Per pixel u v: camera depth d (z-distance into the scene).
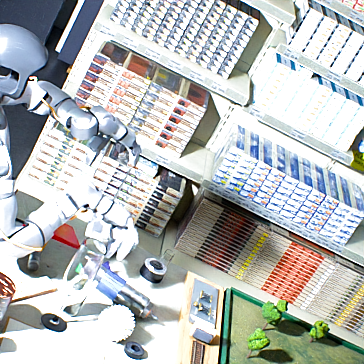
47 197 3.493
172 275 2.150
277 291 3.678
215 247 3.612
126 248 1.888
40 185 3.546
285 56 3.237
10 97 1.764
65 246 2.033
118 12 3.266
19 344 1.661
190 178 3.436
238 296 2.214
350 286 3.638
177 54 3.314
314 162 3.674
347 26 3.231
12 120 4.309
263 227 3.551
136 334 1.875
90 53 3.549
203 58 3.316
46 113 2.049
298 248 3.579
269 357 2.043
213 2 3.218
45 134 3.721
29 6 5.096
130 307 1.909
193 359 1.860
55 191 3.563
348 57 3.257
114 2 3.447
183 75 3.556
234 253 3.615
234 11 3.226
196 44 3.295
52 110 1.995
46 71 5.024
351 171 3.677
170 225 3.785
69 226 2.111
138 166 3.503
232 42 3.279
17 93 1.744
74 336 1.769
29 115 4.445
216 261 3.640
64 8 5.673
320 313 3.709
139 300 1.907
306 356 2.123
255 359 2.008
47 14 5.109
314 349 2.168
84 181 1.849
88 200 1.849
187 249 3.627
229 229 3.568
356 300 3.666
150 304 1.923
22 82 1.722
